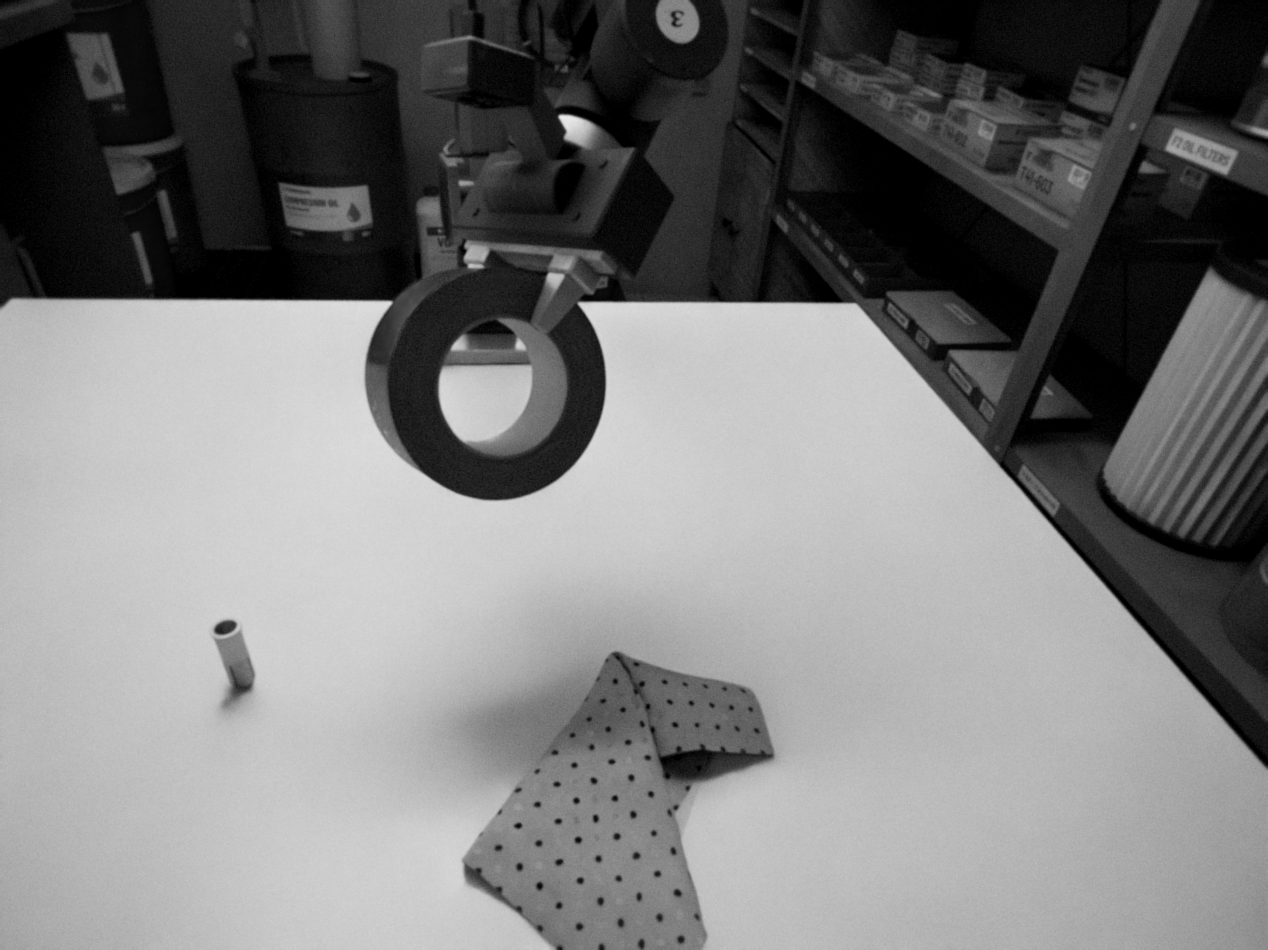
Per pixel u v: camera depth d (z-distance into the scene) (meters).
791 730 0.526
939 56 1.739
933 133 1.449
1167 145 0.858
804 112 2.059
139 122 2.025
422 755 0.489
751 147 2.295
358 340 0.902
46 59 1.533
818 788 0.493
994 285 1.715
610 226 0.416
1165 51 0.853
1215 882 0.466
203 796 0.457
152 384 0.795
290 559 0.615
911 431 0.843
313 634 0.558
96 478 0.672
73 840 0.431
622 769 0.468
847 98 1.674
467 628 0.574
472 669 0.545
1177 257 1.065
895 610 0.625
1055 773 0.517
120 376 0.801
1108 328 1.551
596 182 0.423
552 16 0.463
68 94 1.573
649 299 2.801
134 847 0.431
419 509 0.675
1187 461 0.931
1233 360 0.862
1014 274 1.822
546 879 0.428
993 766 0.517
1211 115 0.906
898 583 0.650
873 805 0.487
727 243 2.560
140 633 0.546
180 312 0.920
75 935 0.394
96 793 0.453
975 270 1.786
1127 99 0.943
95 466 0.685
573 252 0.433
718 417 0.834
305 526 0.646
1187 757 0.536
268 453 0.720
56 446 0.703
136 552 0.607
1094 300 1.584
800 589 0.635
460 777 0.479
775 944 0.418
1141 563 0.951
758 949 0.415
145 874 0.420
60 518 0.630
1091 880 0.461
